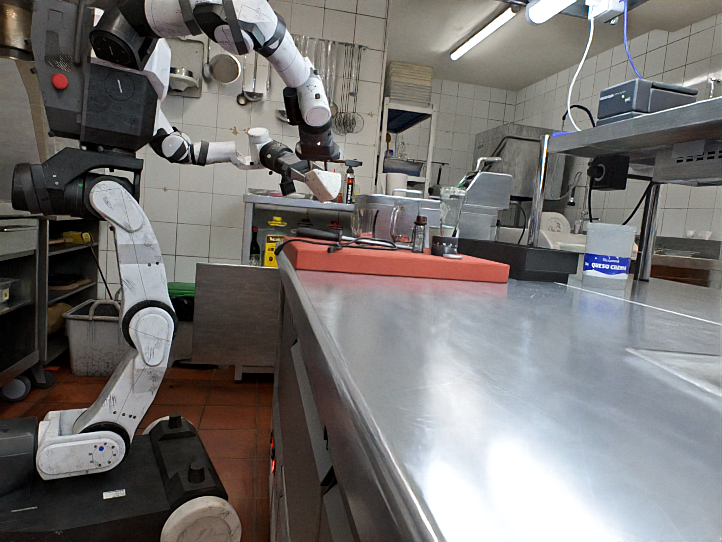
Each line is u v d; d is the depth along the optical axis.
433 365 0.431
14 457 1.181
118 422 1.312
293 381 0.901
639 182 3.774
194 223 3.075
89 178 1.198
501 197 1.840
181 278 3.104
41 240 2.190
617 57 4.096
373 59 3.151
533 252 1.231
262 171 3.112
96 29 0.969
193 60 2.944
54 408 2.126
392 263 1.091
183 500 1.251
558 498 0.230
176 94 2.950
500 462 0.261
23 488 1.226
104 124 1.150
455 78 5.485
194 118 2.993
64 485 1.291
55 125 1.121
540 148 1.489
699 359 0.545
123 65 1.057
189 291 2.760
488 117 5.736
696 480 0.258
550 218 4.121
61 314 2.648
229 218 3.112
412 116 3.485
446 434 0.291
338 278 0.969
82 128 1.135
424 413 0.320
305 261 1.051
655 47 3.686
